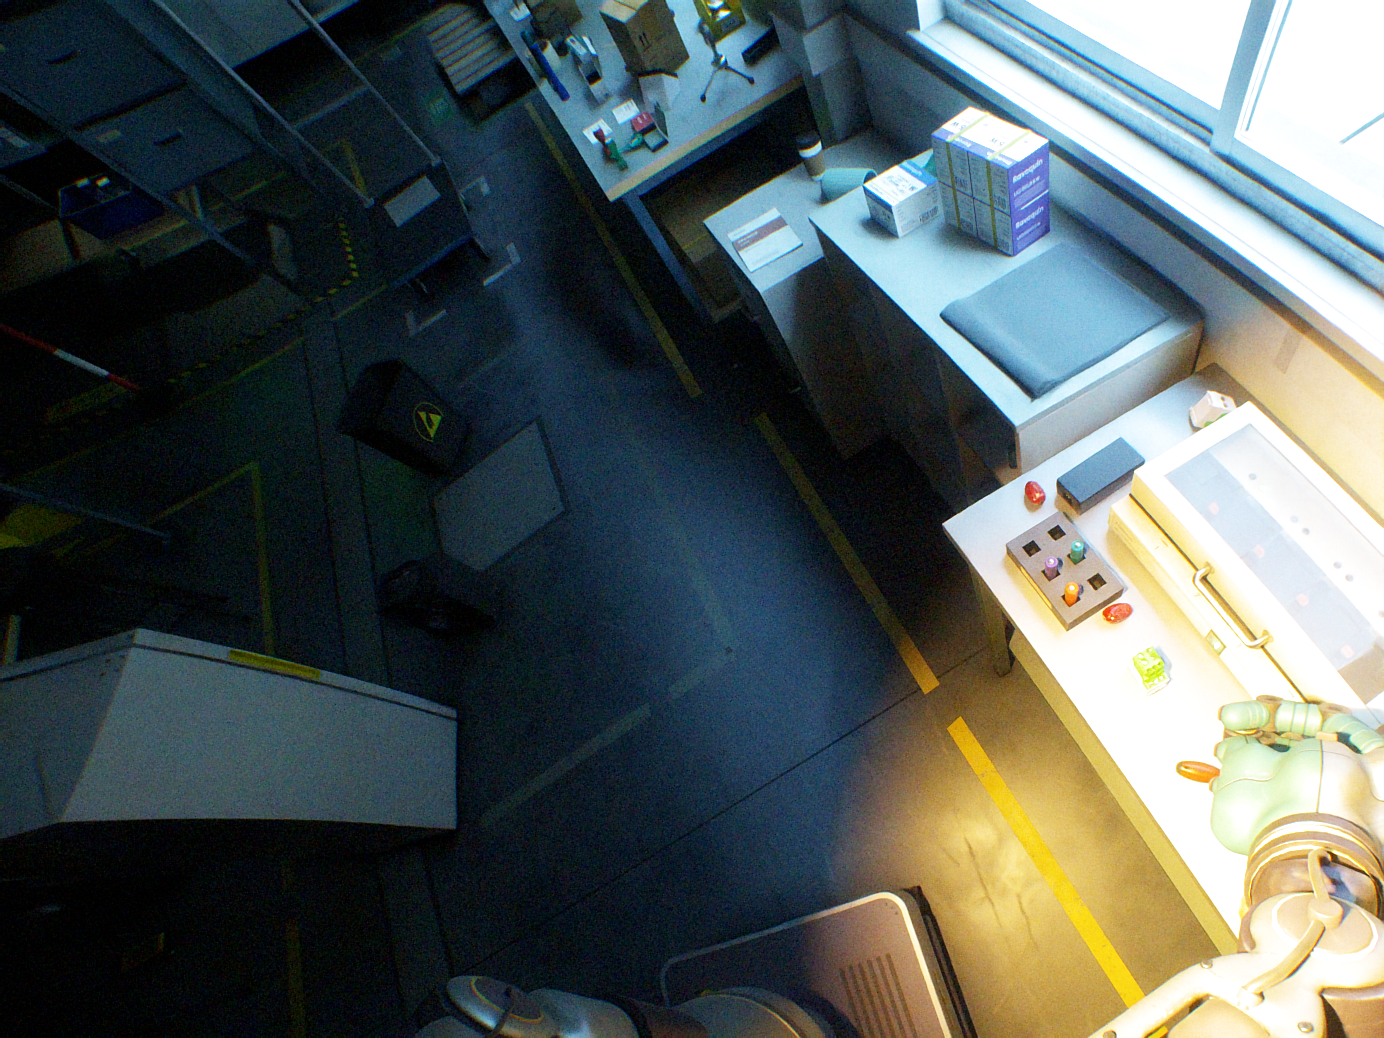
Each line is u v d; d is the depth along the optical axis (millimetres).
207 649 1376
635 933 1699
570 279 2799
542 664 2061
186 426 3131
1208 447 833
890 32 1250
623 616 2047
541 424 2471
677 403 2318
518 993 555
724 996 966
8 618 2485
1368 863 329
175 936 2026
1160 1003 257
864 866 1636
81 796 1157
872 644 1828
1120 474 934
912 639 1808
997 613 1319
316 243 3511
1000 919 1527
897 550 1908
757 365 2292
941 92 1180
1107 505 967
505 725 2017
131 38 2962
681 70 1709
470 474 2478
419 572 1936
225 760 1347
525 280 2893
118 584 2779
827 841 1676
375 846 1869
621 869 1768
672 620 1998
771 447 2139
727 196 2061
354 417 2276
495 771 1969
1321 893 283
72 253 3490
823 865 1658
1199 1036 247
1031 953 1487
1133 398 1064
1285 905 293
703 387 2316
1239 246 811
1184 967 1403
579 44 1797
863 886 1620
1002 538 985
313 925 1936
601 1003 667
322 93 4150
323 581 2491
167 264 3749
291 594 2512
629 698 1942
